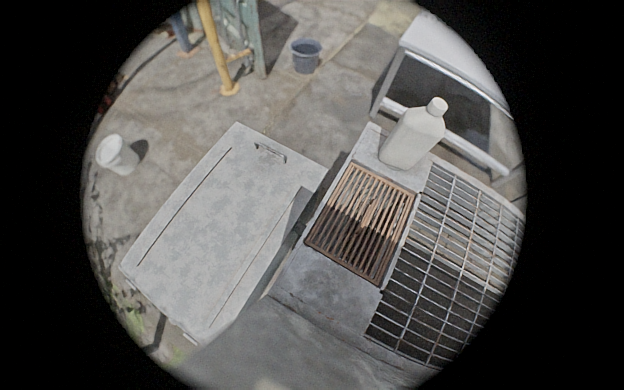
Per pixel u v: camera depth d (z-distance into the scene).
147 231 0.582
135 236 1.244
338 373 0.217
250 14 1.259
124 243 1.221
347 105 1.728
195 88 1.766
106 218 1.276
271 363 0.162
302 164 0.689
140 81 1.820
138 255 0.546
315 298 0.454
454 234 0.529
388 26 2.349
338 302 0.452
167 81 1.807
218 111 1.660
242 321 0.219
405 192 0.575
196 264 0.555
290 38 2.108
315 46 1.771
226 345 0.149
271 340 0.213
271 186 0.654
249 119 1.634
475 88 1.013
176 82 1.800
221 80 1.810
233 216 0.612
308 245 0.516
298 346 0.242
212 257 0.564
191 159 1.477
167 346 1.009
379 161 0.598
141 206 1.324
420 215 0.549
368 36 2.200
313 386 0.156
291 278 0.469
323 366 0.217
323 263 0.484
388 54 2.072
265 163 0.685
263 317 0.278
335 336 0.424
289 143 1.558
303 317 0.438
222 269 0.554
